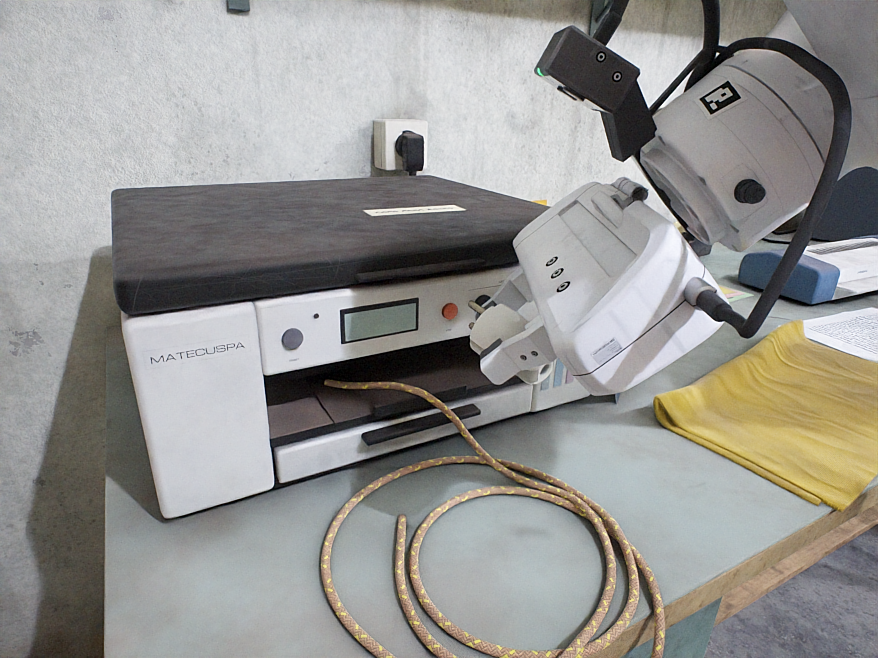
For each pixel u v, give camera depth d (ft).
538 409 1.652
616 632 0.984
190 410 1.132
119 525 1.216
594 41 0.851
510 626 1.006
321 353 1.232
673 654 1.338
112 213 1.523
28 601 2.522
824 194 0.598
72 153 2.017
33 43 1.860
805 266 2.628
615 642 1.017
